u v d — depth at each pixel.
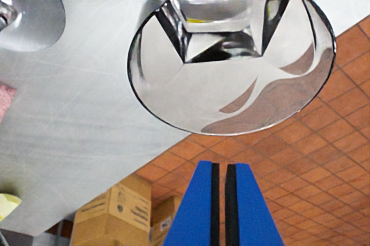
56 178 0.385
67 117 0.307
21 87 0.277
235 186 0.080
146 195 2.102
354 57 1.445
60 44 0.246
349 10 0.234
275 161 2.038
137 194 2.031
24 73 0.266
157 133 0.329
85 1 0.221
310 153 1.987
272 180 2.208
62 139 0.331
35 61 0.257
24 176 0.379
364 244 3.172
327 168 2.121
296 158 2.021
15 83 0.273
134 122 0.316
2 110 0.289
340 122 1.777
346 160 2.059
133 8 0.227
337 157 2.030
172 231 0.069
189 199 0.076
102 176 0.385
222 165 2.050
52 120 0.309
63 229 2.419
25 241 1.749
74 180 0.390
